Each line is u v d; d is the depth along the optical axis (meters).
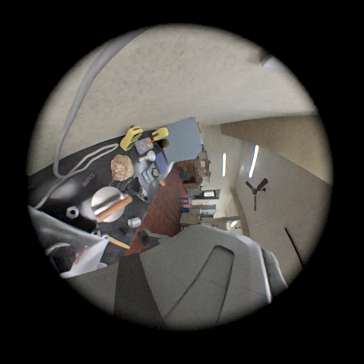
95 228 0.119
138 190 0.346
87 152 0.124
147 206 0.391
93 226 0.115
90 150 0.132
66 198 0.064
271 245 0.597
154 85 0.063
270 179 1.026
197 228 0.066
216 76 0.053
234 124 1.159
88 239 0.062
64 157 0.061
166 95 0.103
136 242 0.861
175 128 0.495
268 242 0.712
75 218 0.074
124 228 0.223
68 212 0.059
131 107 0.099
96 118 0.063
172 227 2.186
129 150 0.301
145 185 0.400
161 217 1.720
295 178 0.402
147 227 1.204
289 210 0.459
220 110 0.289
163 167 0.607
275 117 0.260
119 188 0.244
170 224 2.094
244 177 2.425
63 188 0.060
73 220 0.068
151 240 0.062
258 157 1.406
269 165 1.025
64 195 0.060
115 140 0.223
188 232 0.060
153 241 0.061
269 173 1.050
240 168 2.725
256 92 0.068
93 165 0.147
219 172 3.355
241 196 2.721
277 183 0.811
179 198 3.009
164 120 0.325
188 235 0.055
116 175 0.219
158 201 1.714
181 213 3.061
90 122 0.060
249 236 1.524
